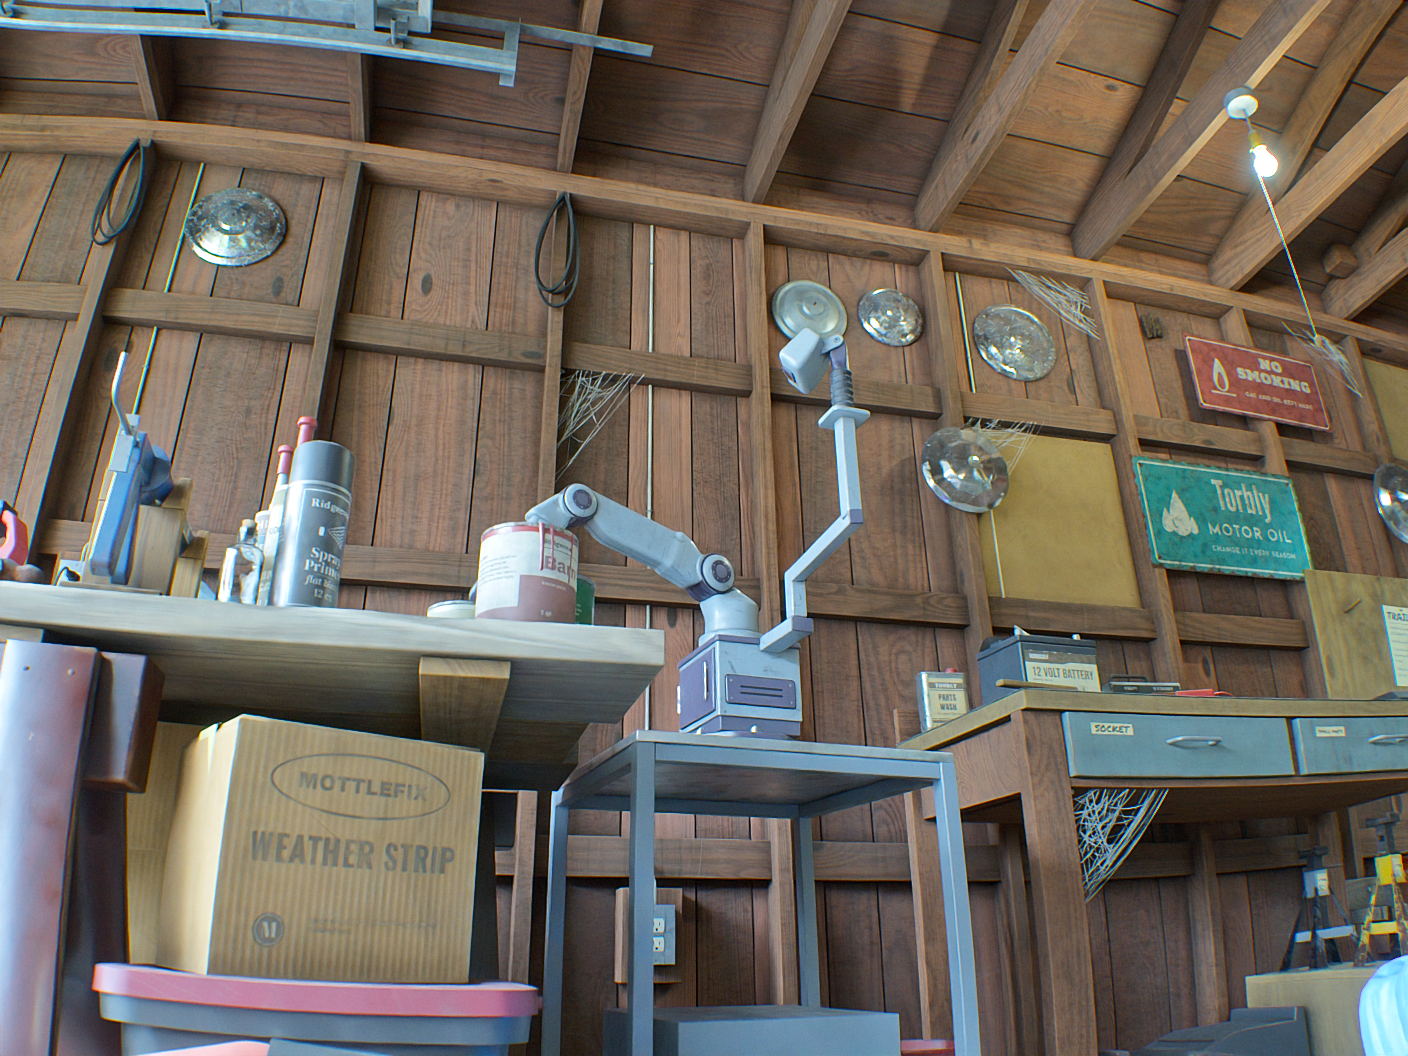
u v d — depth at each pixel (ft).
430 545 8.271
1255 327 11.699
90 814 3.000
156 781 3.573
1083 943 5.887
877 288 10.509
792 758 4.836
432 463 8.569
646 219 10.057
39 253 8.505
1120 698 6.549
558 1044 5.492
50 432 7.603
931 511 9.542
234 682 3.481
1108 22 9.534
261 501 8.107
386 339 8.773
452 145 9.902
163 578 3.315
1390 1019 1.918
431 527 8.336
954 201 10.163
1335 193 9.712
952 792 5.063
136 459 3.172
